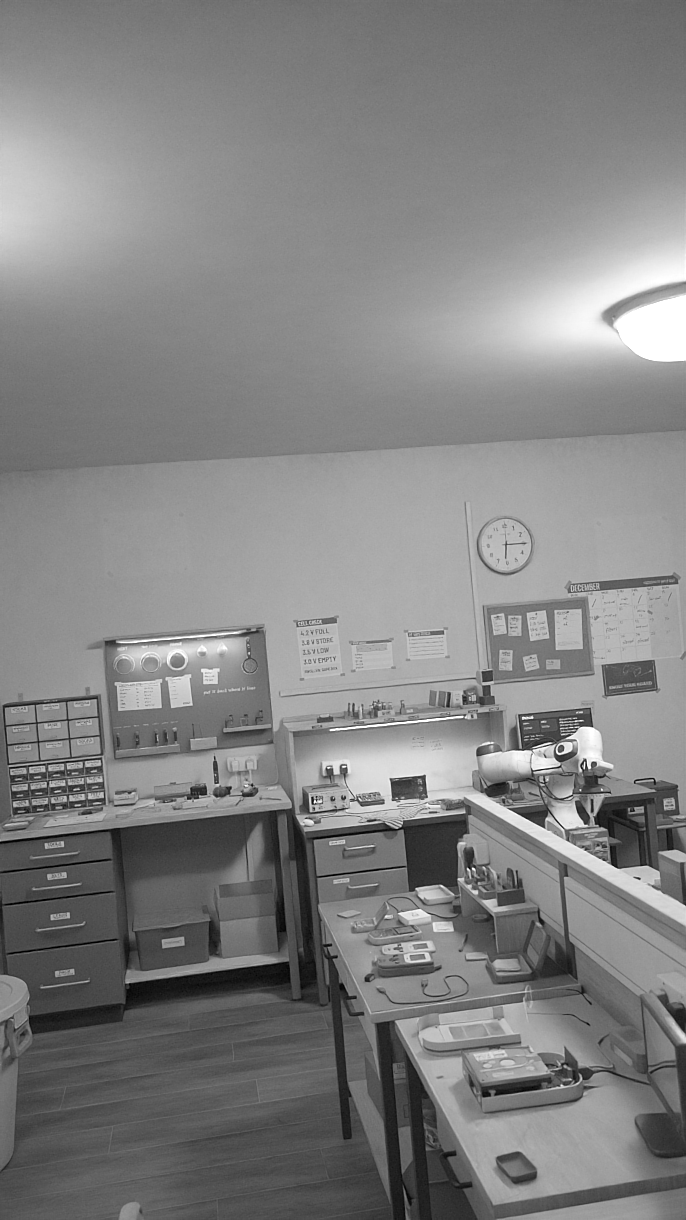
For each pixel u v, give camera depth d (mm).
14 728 4886
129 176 1958
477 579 5394
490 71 1693
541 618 5432
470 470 5397
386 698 5314
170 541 5167
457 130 1887
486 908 2839
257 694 5200
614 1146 1780
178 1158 3369
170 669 5139
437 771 5347
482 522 5403
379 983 2631
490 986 2545
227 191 2060
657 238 2548
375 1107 3232
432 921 3120
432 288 2779
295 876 5232
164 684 5134
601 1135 1819
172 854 5145
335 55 1605
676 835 5531
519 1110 1932
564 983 2524
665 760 5529
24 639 5057
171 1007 4730
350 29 1539
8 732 4882
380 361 3513
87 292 2579
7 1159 3411
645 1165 1713
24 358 3116
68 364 3222
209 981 5036
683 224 2469
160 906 5133
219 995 4830
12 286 2494
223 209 2145
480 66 1675
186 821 5157
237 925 4802
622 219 2400
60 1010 4505
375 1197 3044
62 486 5095
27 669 5057
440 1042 2191
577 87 1771
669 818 5151
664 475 5553
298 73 1647
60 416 3938
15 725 5036
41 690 5065
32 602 5065
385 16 1514
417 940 2951
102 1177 3294
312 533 5271
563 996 2521
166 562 5162
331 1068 3938
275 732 5229
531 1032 2276
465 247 2490
